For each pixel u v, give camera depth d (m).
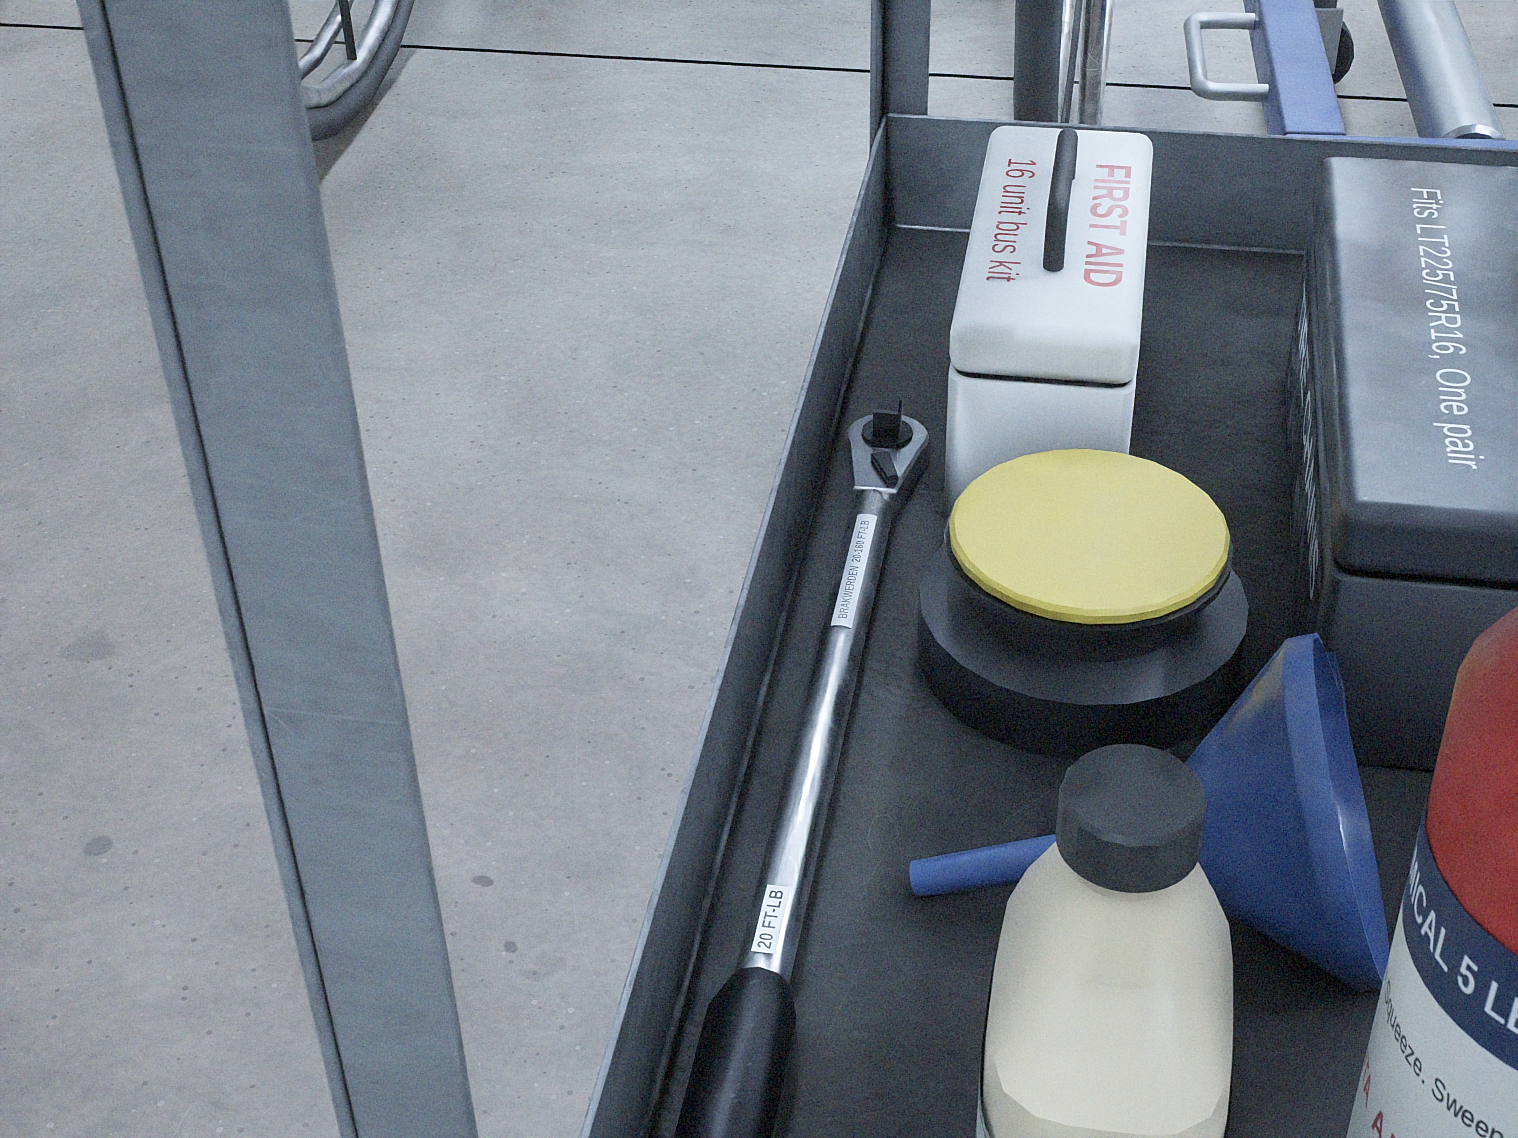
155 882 1.021
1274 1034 0.765
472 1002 0.957
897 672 0.928
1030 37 1.257
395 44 1.727
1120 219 1.020
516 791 1.066
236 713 1.118
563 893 1.009
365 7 1.854
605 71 1.738
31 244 1.528
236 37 0.285
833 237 1.509
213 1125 0.907
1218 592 0.871
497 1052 0.934
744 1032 0.729
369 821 0.377
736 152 1.617
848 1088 0.750
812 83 1.711
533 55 1.766
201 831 1.048
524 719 1.108
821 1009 0.779
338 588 0.344
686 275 1.471
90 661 1.154
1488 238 0.957
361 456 0.328
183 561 1.224
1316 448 0.906
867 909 0.818
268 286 0.310
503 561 1.217
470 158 1.619
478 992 0.962
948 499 1.007
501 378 1.371
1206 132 1.179
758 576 0.888
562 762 1.082
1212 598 0.868
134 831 1.049
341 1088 0.428
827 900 0.822
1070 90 1.632
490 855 1.030
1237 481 1.036
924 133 1.208
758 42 1.776
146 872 1.027
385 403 1.351
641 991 0.715
